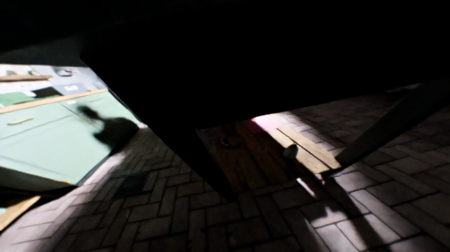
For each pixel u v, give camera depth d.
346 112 1.177
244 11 0.065
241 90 0.140
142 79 0.096
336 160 0.509
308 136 0.954
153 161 1.034
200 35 0.094
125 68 0.087
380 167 0.602
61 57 0.074
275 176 0.500
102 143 1.136
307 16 0.093
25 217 0.715
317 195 0.546
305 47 0.114
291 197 0.563
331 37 0.110
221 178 0.307
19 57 0.059
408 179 0.521
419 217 0.400
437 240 0.343
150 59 0.086
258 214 0.524
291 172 0.502
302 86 0.151
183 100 0.136
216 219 0.537
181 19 0.061
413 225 0.386
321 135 0.932
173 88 0.115
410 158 0.610
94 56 0.078
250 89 0.141
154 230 0.536
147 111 0.119
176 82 0.119
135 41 0.078
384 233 0.386
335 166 0.484
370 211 0.451
